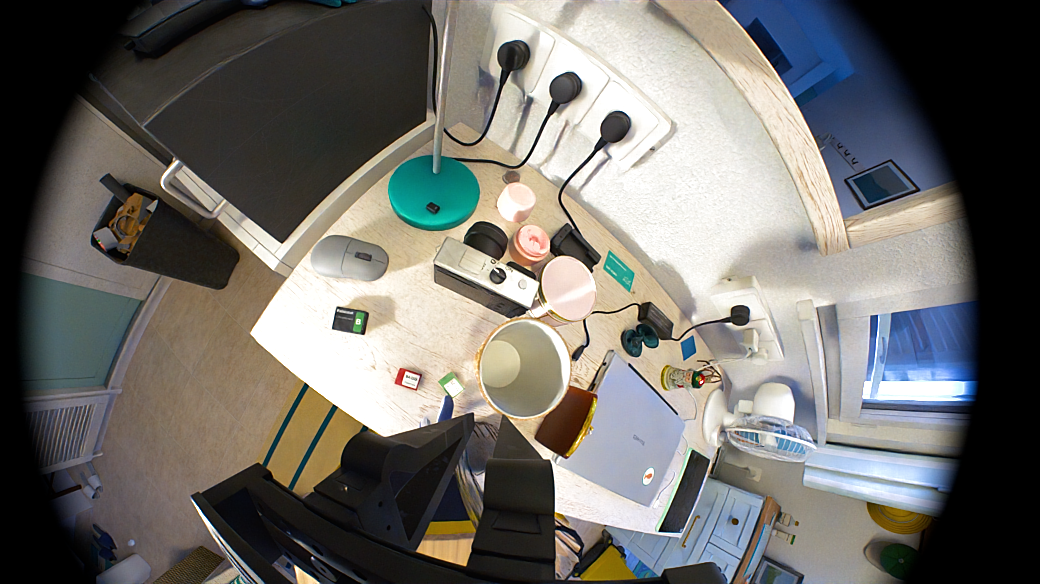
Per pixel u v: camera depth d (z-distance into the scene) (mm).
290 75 104
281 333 227
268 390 737
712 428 436
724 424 429
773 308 281
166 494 412
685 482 400
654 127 191
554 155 338
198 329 632
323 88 141
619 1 103
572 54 163
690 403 441
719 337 445
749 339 316
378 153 297
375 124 242
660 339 418
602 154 290
